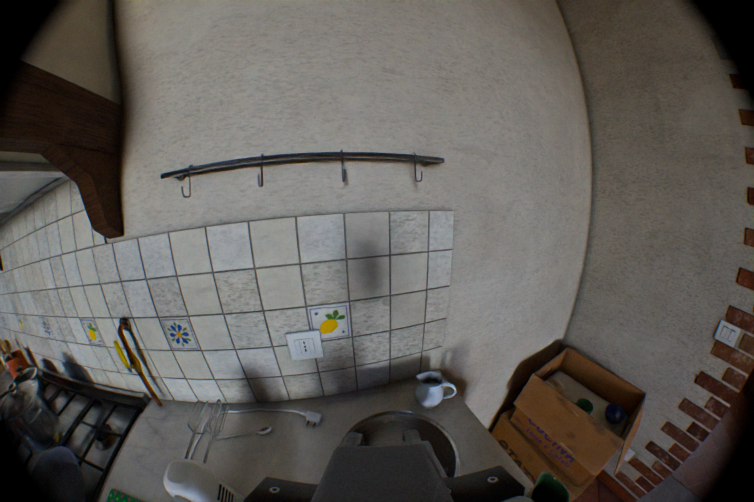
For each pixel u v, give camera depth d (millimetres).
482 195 550
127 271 321
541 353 899
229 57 293
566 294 838
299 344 485
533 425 663
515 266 655
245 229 399
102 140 192
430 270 544
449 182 513
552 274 748
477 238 578
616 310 651
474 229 567
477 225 567
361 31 355
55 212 181
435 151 483
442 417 467
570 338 911
